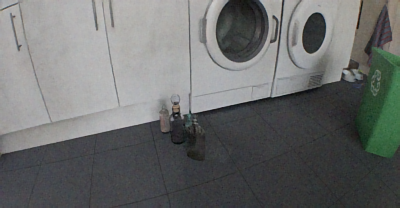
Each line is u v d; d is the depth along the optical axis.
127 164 0.913
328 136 1.045
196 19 0.969
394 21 1.432
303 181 0.801
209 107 1.257
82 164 0.898
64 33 0.758
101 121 1.080
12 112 0.793
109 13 0.801
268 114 1.251
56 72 0.819
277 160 0.919
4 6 0.572
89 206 0.708
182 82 1.097
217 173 0.871
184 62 1.047
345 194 0.710
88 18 0.774
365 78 1.840
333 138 1.027
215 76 1.165
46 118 0.893
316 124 1.147
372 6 1.633
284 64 1.290
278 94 1.405
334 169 0.836
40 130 0.952
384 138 0.813
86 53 0.841
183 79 1.091
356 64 1.955
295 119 1.199
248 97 1.333
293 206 0.704
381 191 0.677
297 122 1.171
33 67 0.762
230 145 1.022
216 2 0.921
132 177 0.849
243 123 1.177
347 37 1.424
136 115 1.145
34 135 0.947
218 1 0.918
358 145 0.958
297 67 1.349
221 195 0.774
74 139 1.055
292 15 1.121
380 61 0.812
